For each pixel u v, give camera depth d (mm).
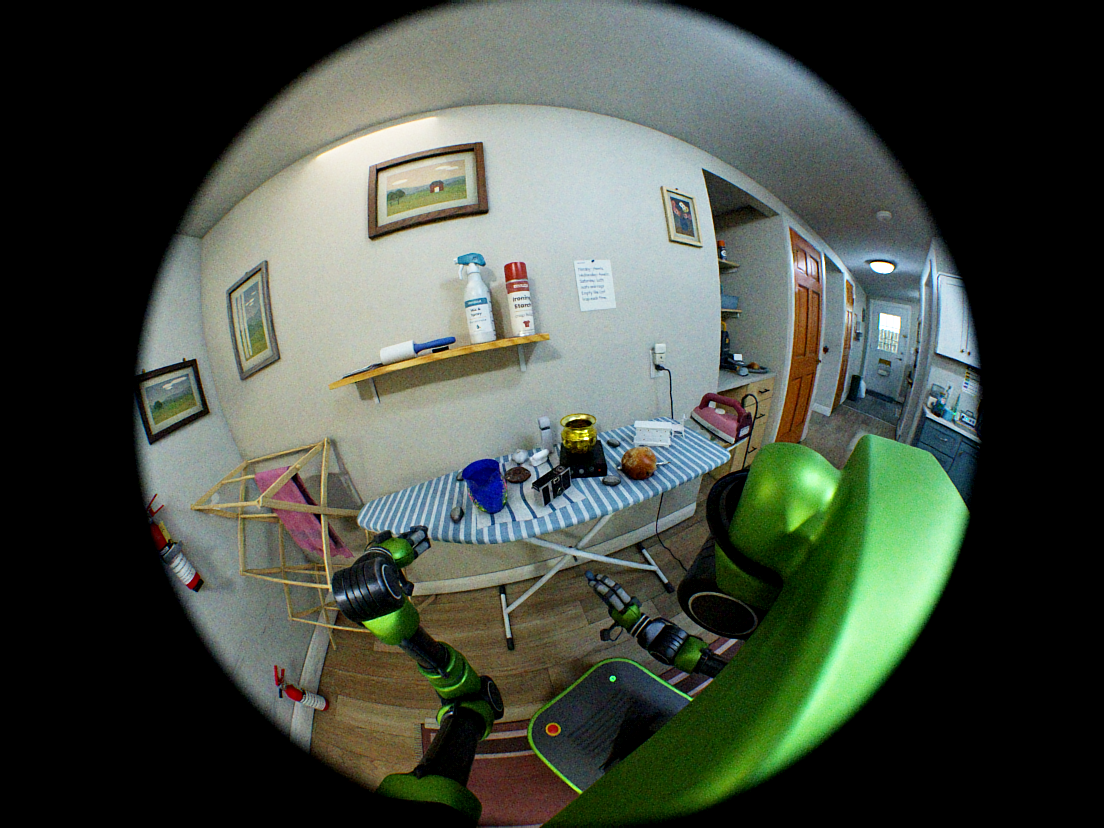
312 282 453
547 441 768
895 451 61
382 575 189
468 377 732
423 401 713
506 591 1063
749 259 1239
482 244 601
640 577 1056
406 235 519
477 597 1021
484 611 941
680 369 954
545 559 1131
